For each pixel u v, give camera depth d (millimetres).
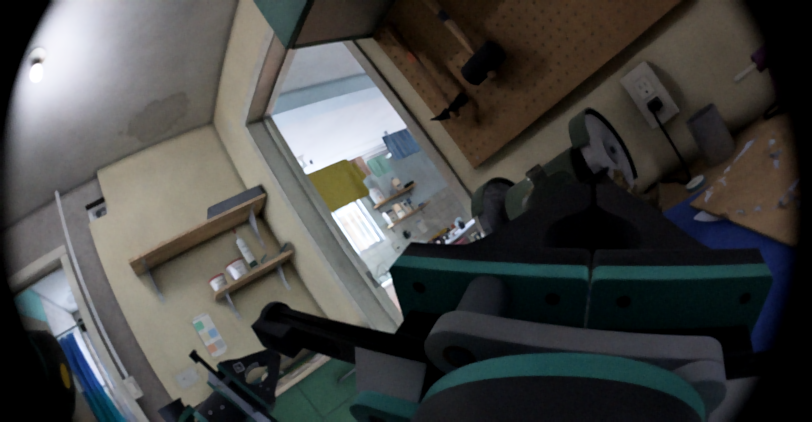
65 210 1479
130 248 1605
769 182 242
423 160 6514
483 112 829
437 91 825
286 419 1301
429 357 61
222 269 1858
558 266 65
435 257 79
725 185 339
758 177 273
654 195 573
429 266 76
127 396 1242
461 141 907
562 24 609
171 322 1577
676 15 448
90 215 1633
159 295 1598
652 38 507
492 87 785
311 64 2373
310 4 704
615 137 584
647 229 84
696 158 531
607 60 578
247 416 366
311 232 1717
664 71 518
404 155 2802
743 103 412
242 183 2139
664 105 523
